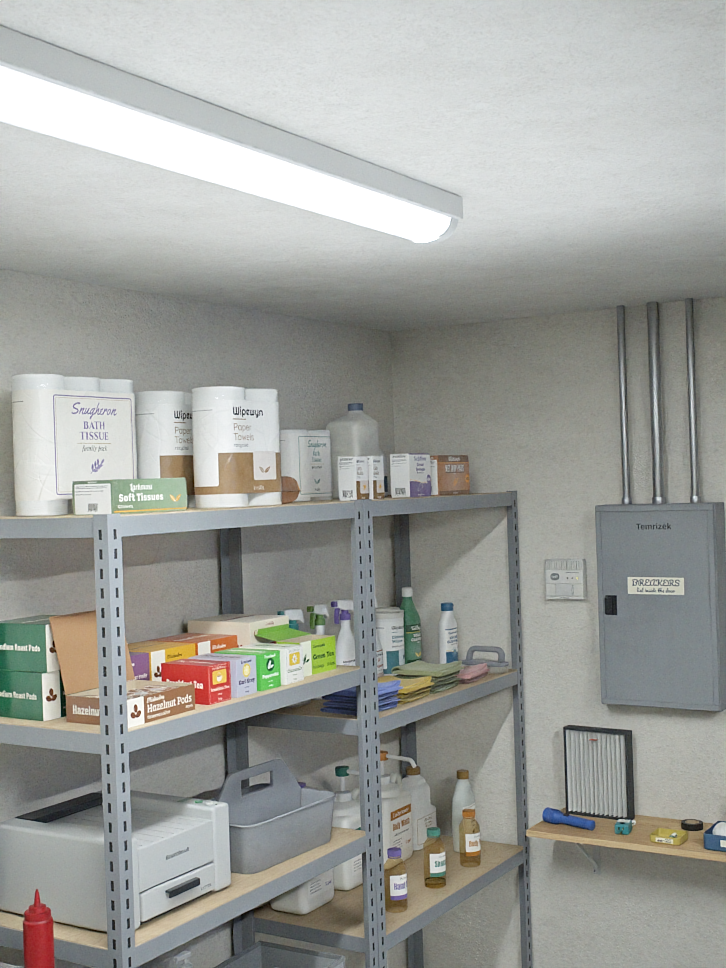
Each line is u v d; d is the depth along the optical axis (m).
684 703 3.705
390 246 2.744
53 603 2.967
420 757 4.295
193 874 2.733
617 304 3.819
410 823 3.960
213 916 2.714
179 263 2.866
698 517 3.677
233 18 1.371
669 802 3.843
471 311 3.868
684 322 3.787
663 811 3.854
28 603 2.901
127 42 1.434
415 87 1.634
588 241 2.763
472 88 1.646
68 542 3.013
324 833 3.159
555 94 1.685
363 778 3.280
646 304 3.841
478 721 4.177
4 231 2.450
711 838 3.500
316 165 1.879
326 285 3.260
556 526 4.017
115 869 2.476
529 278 3.256
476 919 4.197
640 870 3.896
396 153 1.962
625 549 3.795
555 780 4.038
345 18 1.382
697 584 3.683
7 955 2.822
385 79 1.597
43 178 2.045
